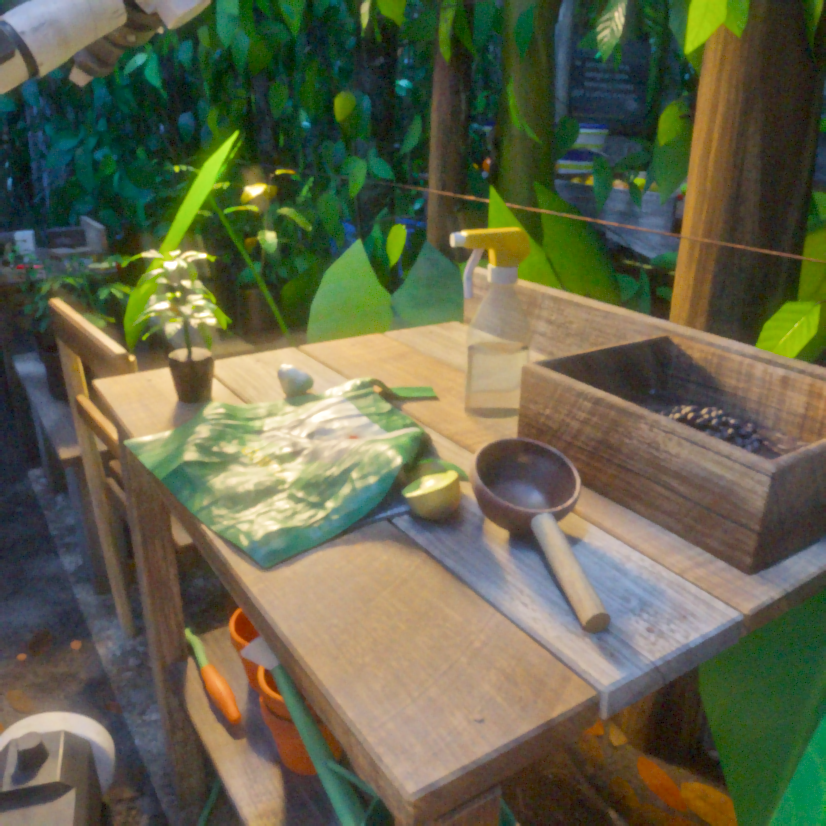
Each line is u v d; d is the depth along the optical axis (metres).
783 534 0.619
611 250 2.923
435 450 0.829
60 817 1.040
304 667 0.507
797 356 1.418
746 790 0.772
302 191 3.974
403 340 1.218
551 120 1.619
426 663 0.510
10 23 0.788
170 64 3.003
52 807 1.055
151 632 1.130
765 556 0.614
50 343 2.208
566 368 0.825
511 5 1.534
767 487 0.581
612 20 1.205
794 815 0.736
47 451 2.258
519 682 0.494
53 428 1.787
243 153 2.652
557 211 1.518
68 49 0.834
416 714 0.466
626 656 0.519
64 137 3.480
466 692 0.484
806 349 1.404
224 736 1.029
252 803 0.928
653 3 6.187
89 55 1.007
